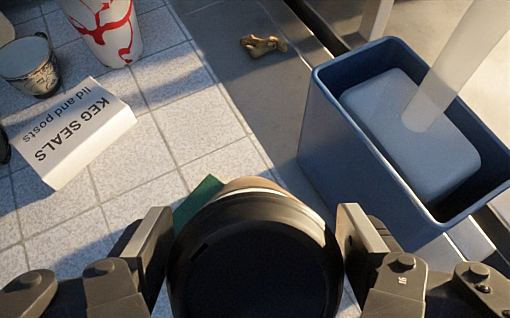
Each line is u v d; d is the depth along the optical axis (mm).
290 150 356
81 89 360
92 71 412
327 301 115
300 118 375
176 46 428
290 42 432
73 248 310
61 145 328
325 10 486
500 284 81
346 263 124
